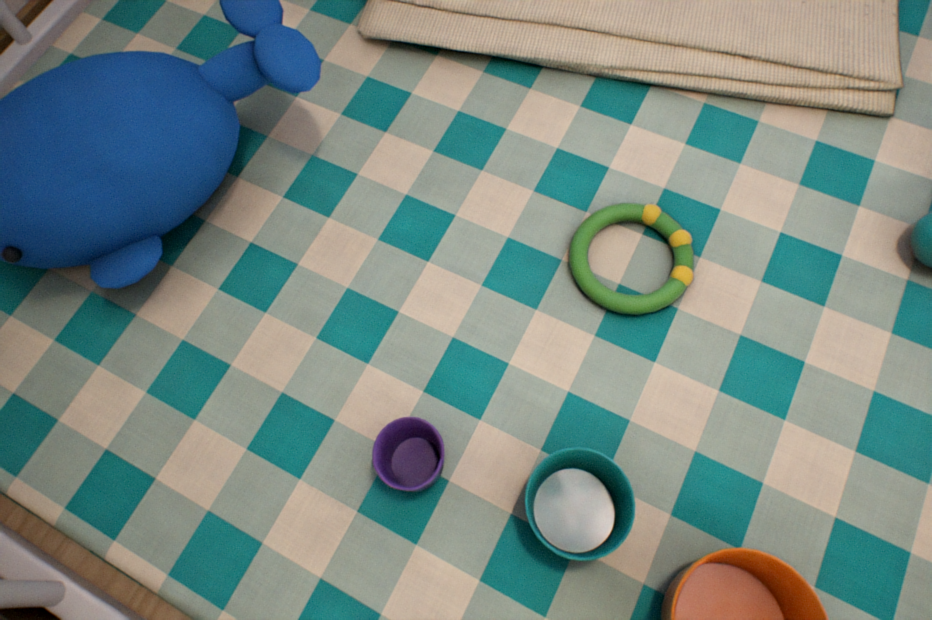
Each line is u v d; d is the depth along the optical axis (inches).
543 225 20.09
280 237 20.57
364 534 16.95
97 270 18.47
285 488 17.55
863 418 17.22
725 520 16.49
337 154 21.65
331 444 17.92
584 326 18.73
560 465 16.67
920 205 19.48
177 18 24.56
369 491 17.36
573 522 16.61
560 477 17.05
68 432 18.57
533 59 21.99
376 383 18.50
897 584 15.68
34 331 19.89
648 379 18.01
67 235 17.38
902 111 20.78
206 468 17.90
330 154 21.67
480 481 17.27
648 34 21.53
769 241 19.36
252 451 18.00
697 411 17.59
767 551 16.15
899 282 18.60
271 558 16.88
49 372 19.33
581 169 20.77
